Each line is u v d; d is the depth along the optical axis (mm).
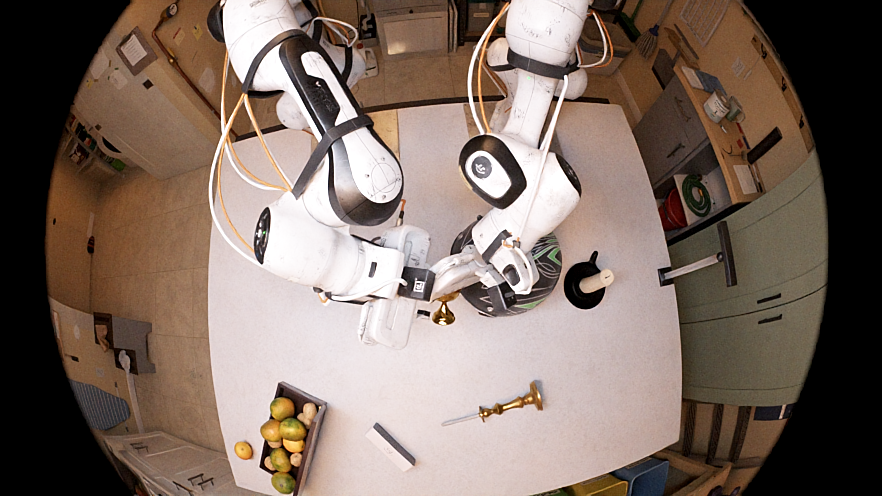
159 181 1947
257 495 947
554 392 837
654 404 803
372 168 349
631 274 914
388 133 1037
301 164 1030
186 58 1136
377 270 429
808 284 381
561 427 808
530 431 810
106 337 1157
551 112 1063
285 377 859
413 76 2060
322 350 881
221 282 934
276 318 904
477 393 845
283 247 362
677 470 1328
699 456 1078
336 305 913
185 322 1665
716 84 1006
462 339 884
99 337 1093
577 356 860
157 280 1739
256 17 295
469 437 812
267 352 878
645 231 948
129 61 739
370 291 406
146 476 587
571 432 801
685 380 1133
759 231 691
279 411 750
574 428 804
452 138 1038
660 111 1295
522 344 875
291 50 305
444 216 972
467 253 530
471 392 846
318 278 403
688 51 1119
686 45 1116
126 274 1754
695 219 1270
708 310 1009
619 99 2012
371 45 2138
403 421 828
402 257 434
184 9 936
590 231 952
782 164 690
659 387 817
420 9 1672
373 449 805
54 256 991
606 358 854
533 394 771
